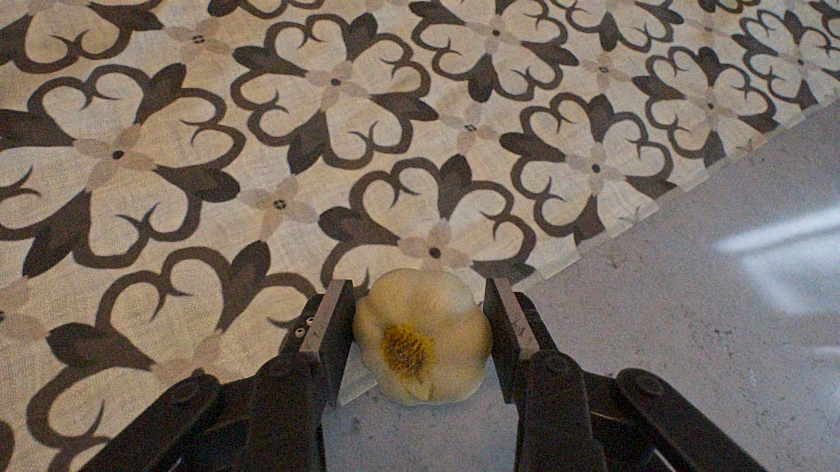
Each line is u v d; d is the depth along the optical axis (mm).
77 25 154
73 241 124
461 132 166
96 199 130
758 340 154
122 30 156
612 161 174
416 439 120
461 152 162
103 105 143
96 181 132
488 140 167
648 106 192
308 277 132
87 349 114
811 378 152
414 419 122
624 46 205
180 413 64
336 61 169
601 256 156
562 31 201
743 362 149
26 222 124
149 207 132
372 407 122
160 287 123
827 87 222
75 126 138
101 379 112
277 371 72
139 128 142
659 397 68
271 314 126
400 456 118
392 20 184
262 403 66
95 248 124
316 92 161
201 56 158
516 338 85
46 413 106
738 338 153
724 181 183
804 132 206
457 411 125
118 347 115
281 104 156
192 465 69
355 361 125
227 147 145
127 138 140
